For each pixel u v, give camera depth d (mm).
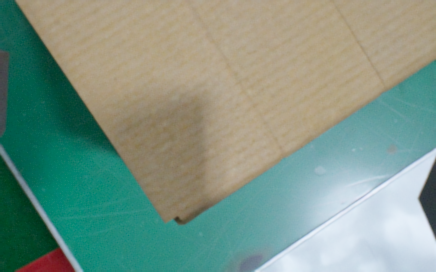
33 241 1088
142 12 137
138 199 336
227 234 340
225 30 139
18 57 332
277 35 140
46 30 135
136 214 335
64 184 332
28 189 330
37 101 332
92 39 136
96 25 136
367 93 142
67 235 332
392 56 142
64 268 876
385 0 142
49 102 333
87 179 334
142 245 335
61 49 136
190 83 138
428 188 77
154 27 137
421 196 79
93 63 136
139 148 136
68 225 332
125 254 334
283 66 140
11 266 1084
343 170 347
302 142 141
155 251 336
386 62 142
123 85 136
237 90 139
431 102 352
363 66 141
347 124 347
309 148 345
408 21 143
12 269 1084
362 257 460
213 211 339
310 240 457
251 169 139
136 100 136
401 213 464
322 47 141
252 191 342
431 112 352
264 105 139
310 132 140
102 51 136
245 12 139
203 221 339
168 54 137
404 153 350
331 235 458
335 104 141
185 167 137
